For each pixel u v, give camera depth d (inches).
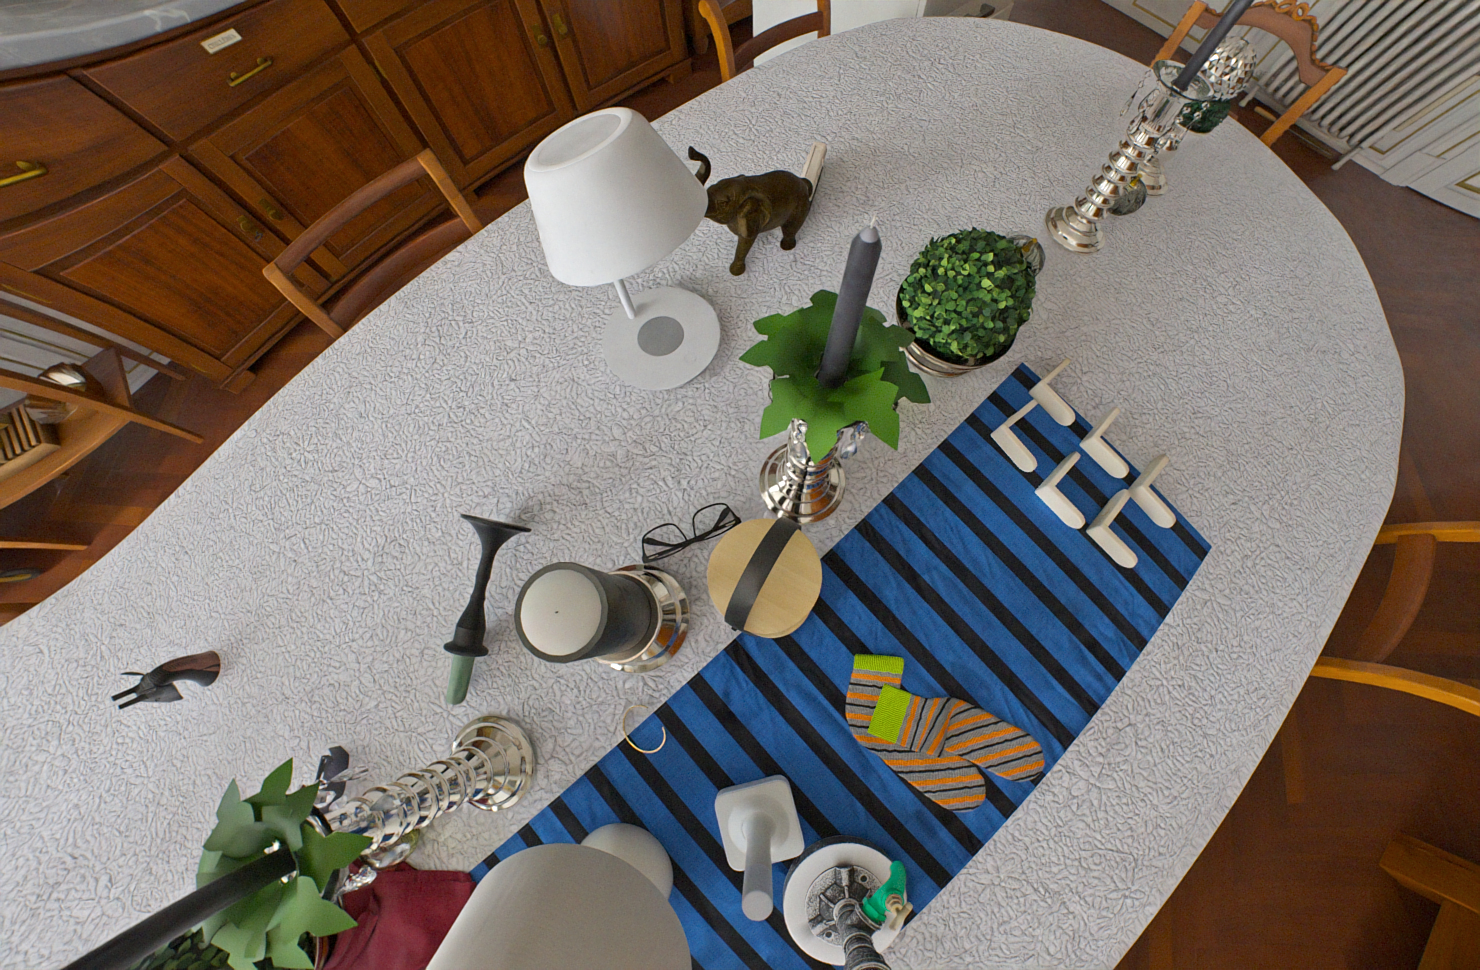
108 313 43.45
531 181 16.82
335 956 18.78
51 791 22.36
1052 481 25.82
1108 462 26.76
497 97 60.84
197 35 35.24
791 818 21.72
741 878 21.69
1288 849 43.72
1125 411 28.61
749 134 35.79
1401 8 62.20
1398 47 63.79
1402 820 44.17
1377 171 75.76
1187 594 25.24
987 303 22.86
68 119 34.30
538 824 22.41
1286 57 71.71
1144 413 28.56
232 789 11.08
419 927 19.67
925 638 24.93
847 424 13.98
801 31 40.61
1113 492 27.05
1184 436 28.08
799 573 18.15
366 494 27.66
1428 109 65.42
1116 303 31.01
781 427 14.34
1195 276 31.88
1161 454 27.75
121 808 22.04
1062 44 40.68
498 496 27.52
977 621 25.12
